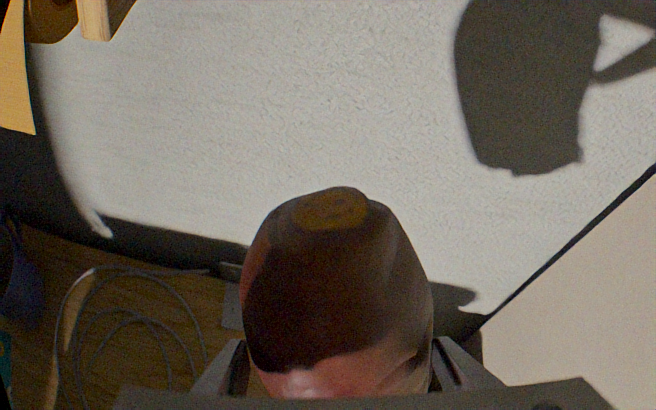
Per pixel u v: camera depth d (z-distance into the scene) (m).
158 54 0.171
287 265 0.102
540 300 0.440
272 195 0.303
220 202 0.295
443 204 0.354
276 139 0.257
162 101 0.198
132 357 0.264
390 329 0.120
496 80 0.258
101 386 0.223
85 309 0.240
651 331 0.306
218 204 0.297
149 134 0.214
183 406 0.055
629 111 0.298
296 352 0.103
